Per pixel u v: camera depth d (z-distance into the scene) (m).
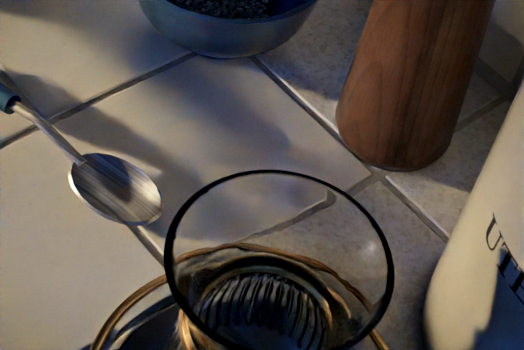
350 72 0.403
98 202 0.381
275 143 0.417
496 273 0.296
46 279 0.359
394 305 0.372
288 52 0.453
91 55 0.436
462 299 0.321
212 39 0.405
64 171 0.393
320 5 0.478
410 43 0.363
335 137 0.424
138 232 0.380
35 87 0.420
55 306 0.353
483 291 0.305
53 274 0.361
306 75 0.445
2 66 0.426
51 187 0.387
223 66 0.442
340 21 0.472
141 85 0.428
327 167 0.412
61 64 0.430
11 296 0.353
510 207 0.283
